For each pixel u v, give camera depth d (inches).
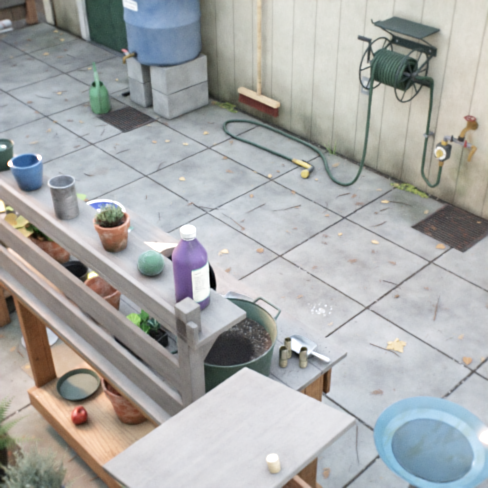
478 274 158.88
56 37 278.05
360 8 177.83
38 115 224.73
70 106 229.57
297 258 164.30
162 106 220.67
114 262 79.41
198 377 73.29
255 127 216.81
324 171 195.36
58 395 121.43
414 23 167.28
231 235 171.83
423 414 95.21
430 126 176.93
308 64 198.09
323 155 200.71
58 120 221.78
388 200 183.35
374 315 148.47
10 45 272.60
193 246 69.08
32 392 122.06
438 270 160.19
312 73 198.37
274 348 92.14
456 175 177.27
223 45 220.64
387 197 184.48
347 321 147.24
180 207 181.92
